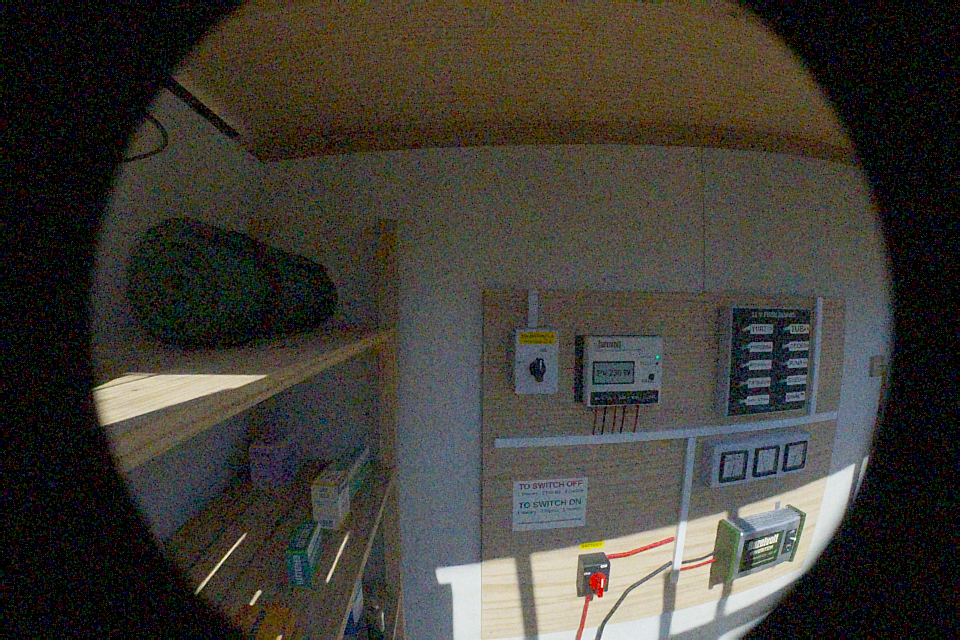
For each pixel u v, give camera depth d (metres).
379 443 0.840
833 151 1.068
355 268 0.888
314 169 0.869
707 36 0.598
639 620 1.015
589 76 0.749
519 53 0.660
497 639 0.963
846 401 1.082
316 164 0.869
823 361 1.038
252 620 0.316
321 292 0.653
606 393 0.889
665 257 0.979
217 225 0.678
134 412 0.143
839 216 1.054
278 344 0.452
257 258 0.441
